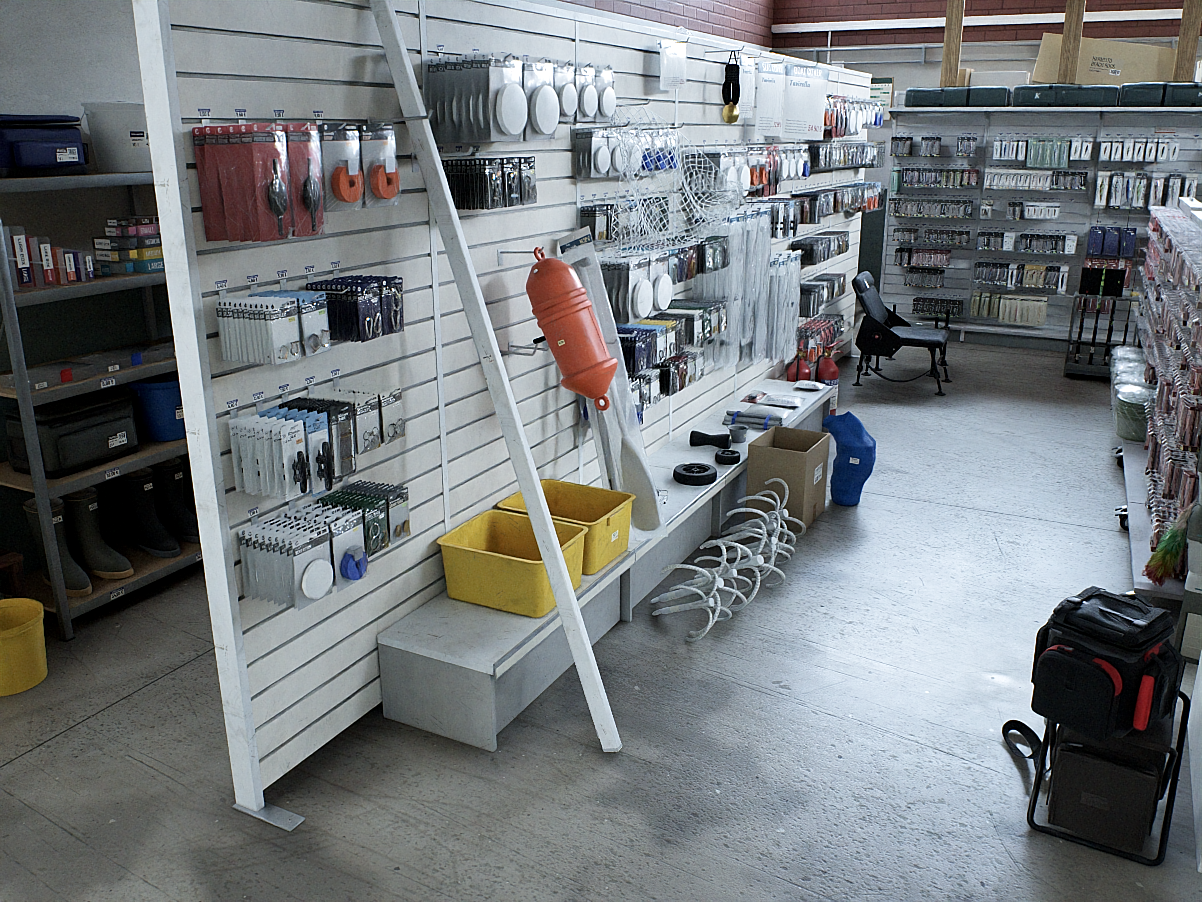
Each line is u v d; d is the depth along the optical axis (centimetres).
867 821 276.8
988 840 268.9
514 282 362.3
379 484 294.6
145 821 276.3
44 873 256.2
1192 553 350.1
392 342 305.5
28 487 360.4
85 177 355.3
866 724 322.4
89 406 378.0
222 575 258.6
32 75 377.6
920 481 545.7
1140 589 387.5
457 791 289.8
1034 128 850.1
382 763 302.6
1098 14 954.0
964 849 265.6
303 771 298.7
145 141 381.5
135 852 264.3
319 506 278.3
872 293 750.5
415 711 319.0
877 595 412.1
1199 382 362.7
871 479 549.0
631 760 304.2
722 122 519.4
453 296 330.3
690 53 471.9
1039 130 848.7
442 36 306.5
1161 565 385.7
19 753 306.2
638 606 403.0
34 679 342.8
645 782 293.9
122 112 373.1
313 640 291.7
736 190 448.7
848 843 268.2
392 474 314.3
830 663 359.5
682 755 306.7
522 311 369.9
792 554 433.9
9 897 247.9
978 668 355.7
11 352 341.8
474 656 304.7
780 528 440.6
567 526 350.8
